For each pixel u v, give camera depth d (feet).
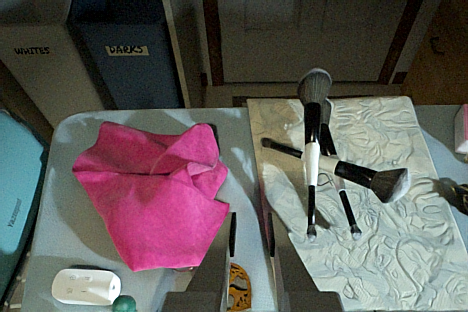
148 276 1.015
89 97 3.665
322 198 1.140
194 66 4.438
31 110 3.812
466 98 4.634
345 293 1.024
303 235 1.085
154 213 0.992
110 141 1.171
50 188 1.105
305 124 1.029
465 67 4.186
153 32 3.079
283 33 4.739
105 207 1.006
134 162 1.124
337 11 4.530
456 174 1.218
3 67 3.369
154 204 0.989
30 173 1.098
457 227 1.135
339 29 4.771
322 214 1.118
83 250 1.034
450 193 1.186
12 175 1.029
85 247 1.038
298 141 1.222
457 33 4.084
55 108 3.759
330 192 1.151
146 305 0.984
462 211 1.162
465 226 1.141
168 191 0.981
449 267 1.076
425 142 1.260
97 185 1.072
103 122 1.188
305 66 5.235
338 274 1.045
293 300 0.293
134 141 1.148
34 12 3.798
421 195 1.169
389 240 1.098
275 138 1.218
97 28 3.004
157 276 1.017
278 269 0.389
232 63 5.090
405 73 5.447
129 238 0.965
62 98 3.647
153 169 1.068
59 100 3.667
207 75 5.239
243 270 1.013
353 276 1.046
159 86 3.612
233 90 5.369
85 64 3.410
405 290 1.039
